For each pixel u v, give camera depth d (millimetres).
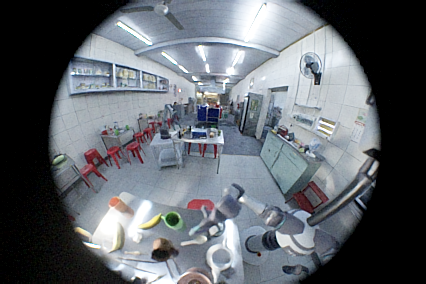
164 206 457
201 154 2299
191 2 469
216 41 1596
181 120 5419
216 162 2056
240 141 3207
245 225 863
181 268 170
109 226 212
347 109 450
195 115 7188
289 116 1658
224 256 238
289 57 1300
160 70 3229
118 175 1240
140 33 913
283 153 1417
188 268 176
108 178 1089
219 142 1366
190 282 116
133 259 134
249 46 1613
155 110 3680
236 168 1908
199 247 278
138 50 1525
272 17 582
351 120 416
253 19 760
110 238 162
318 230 150
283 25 663
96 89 863
